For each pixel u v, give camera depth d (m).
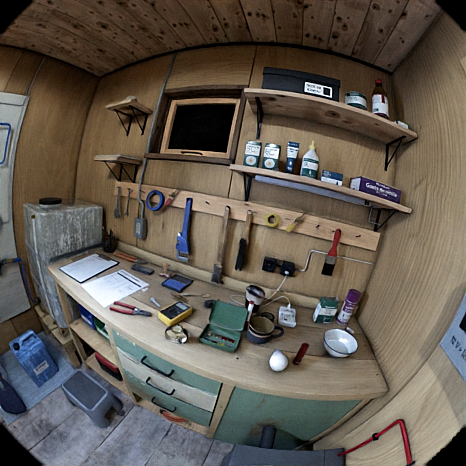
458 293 0.213
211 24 0.574
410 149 0.529
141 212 1.038
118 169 1.065
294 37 0.593
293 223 0.810
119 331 0.519
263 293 0.759
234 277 0.971
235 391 0.480
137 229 1.035
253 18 0.506
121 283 0.776
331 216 0.803
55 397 0.446
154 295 0.764
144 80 0.923
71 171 1.150
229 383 0.432
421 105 0.381
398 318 0.464
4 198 0.559
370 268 0.783
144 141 0.984
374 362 0.465
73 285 0.623
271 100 0.646
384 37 0.318
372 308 0.675
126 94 0.973
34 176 0.802
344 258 0.814
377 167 0.702
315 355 0.543
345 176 0.756
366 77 0.611
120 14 0.367
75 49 0.510
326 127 0.739
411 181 0.537
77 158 1.172
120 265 0.940
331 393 0.366
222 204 0.904
